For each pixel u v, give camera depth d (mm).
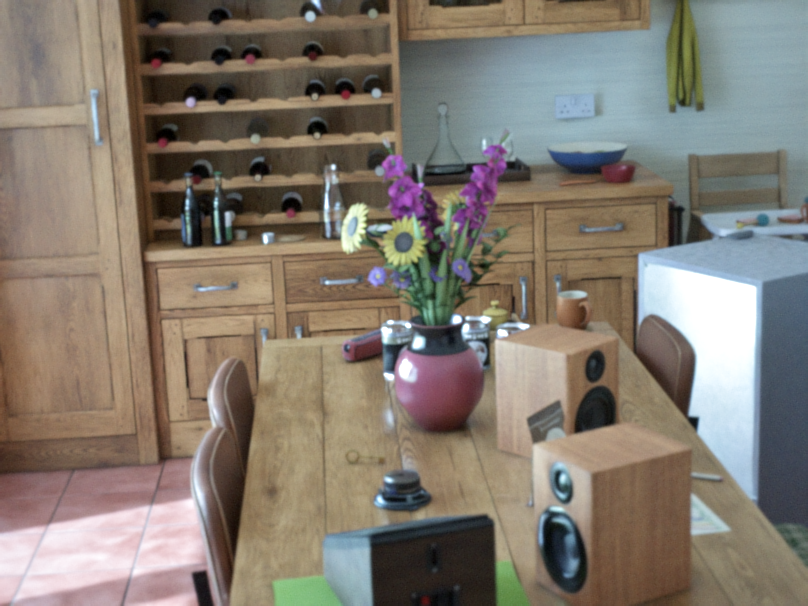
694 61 5317
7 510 4663
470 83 5382
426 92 5380
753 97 5461
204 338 5006
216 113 5254
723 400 3888
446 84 5377
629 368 3311
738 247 4111
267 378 3351
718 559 2269
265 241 4944
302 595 2198
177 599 3960
